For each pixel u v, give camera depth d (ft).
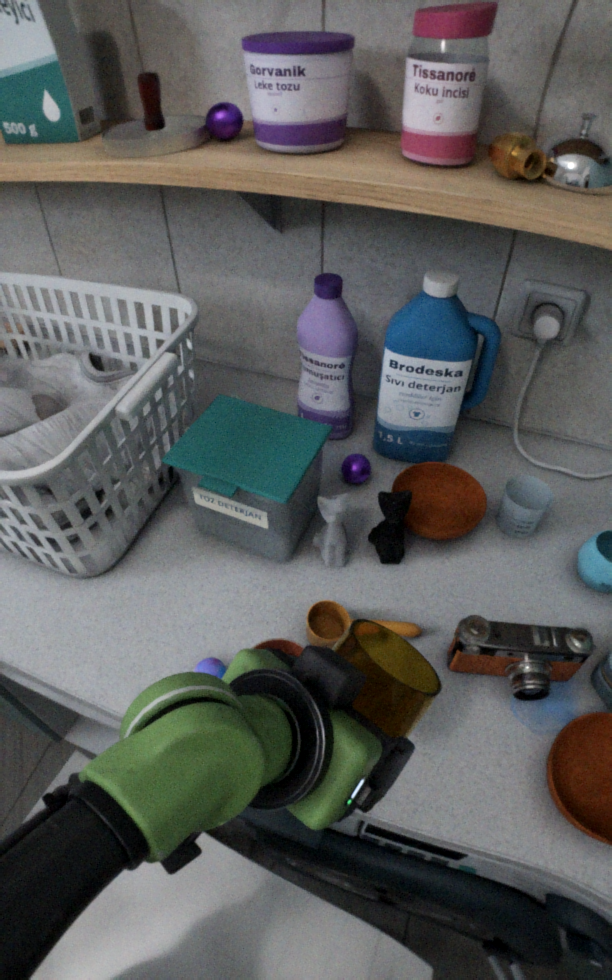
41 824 0.565
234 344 3.040
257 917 1.766
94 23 2.039
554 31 1.595
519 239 2.105
